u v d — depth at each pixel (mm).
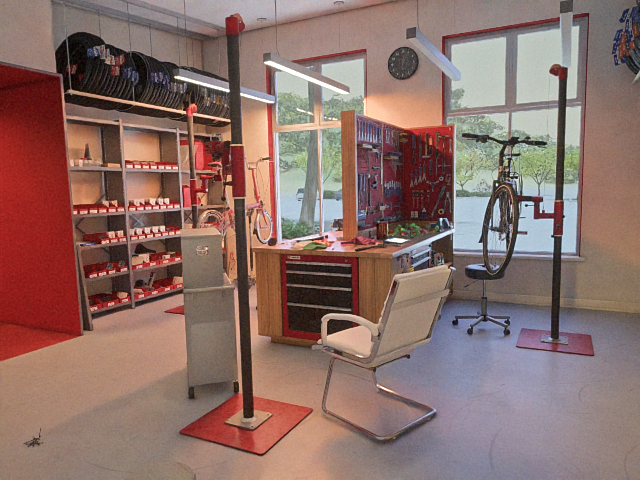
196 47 7125
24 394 3380
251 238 6854
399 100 5979
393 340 2671
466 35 5635
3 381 3626
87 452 2601
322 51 6366
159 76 5367
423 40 4035
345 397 3207
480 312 4858
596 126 5074
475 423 2816
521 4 5260
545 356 3877
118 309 5787
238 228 2746
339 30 6227
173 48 6715
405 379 3482
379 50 6022
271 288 4265
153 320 5252
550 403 3049
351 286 3923
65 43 4916
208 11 5824
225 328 3281
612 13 4902
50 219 4745
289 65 4753
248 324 2821
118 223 5736
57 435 2793
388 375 3564
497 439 2634
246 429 2786
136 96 5961
